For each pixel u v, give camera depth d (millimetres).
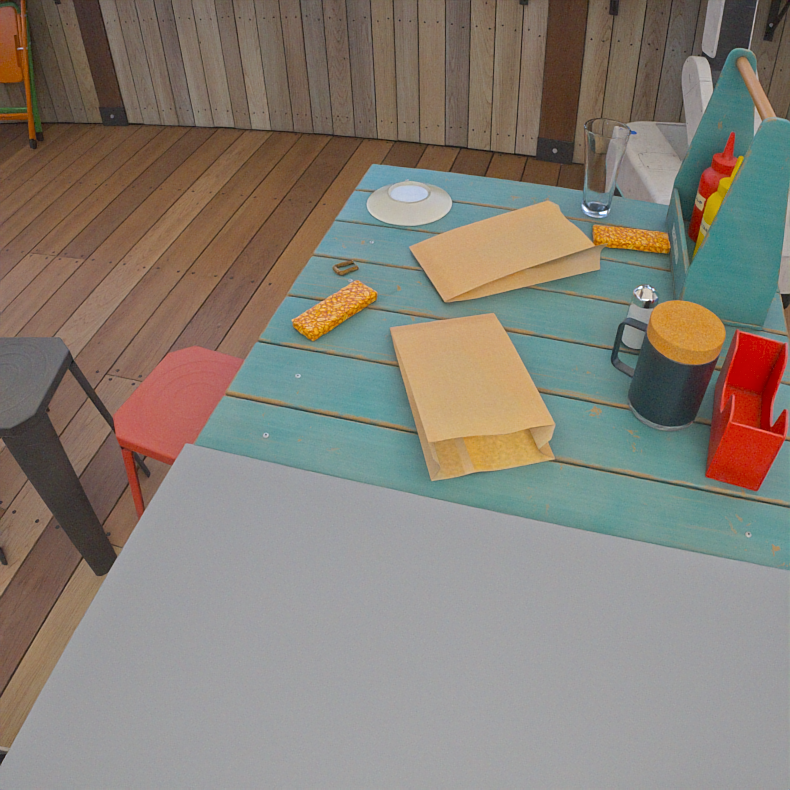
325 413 842
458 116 2755
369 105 2830
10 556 1581
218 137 3042
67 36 2941
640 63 2377
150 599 604
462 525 647
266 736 520
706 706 516
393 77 2710
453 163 2785
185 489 687
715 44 1757
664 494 738
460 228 1055
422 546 634
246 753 511
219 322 2137
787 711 505
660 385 758
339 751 511
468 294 975
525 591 598
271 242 2424
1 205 2766
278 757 508
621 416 817
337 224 1119
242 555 634
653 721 512
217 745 515
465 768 498
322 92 2845
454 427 758
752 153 746
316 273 1029
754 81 814
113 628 585
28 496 1704
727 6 1675
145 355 2049
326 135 2993
